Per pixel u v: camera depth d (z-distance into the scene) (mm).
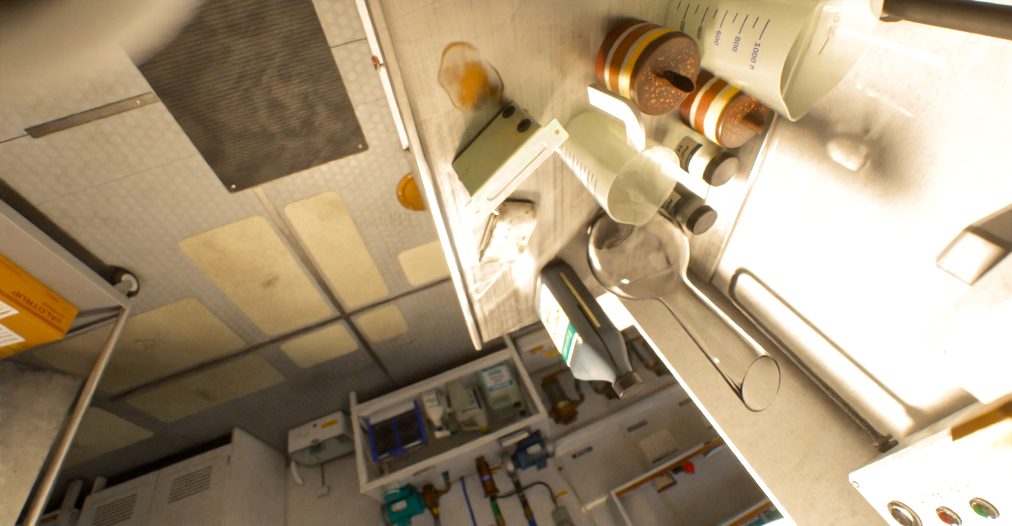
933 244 367
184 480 1735
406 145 1225
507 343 2207
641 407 2230
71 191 981
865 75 374
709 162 485
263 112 1042
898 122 361
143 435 1727
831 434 532
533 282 633
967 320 149
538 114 429
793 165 489
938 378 400
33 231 881
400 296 1740
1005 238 159
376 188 1341
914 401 433
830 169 444
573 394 2386
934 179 349
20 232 873
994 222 167
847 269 465
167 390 1595
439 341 2079
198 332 1455
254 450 2012
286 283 1461
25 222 868
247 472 1882
